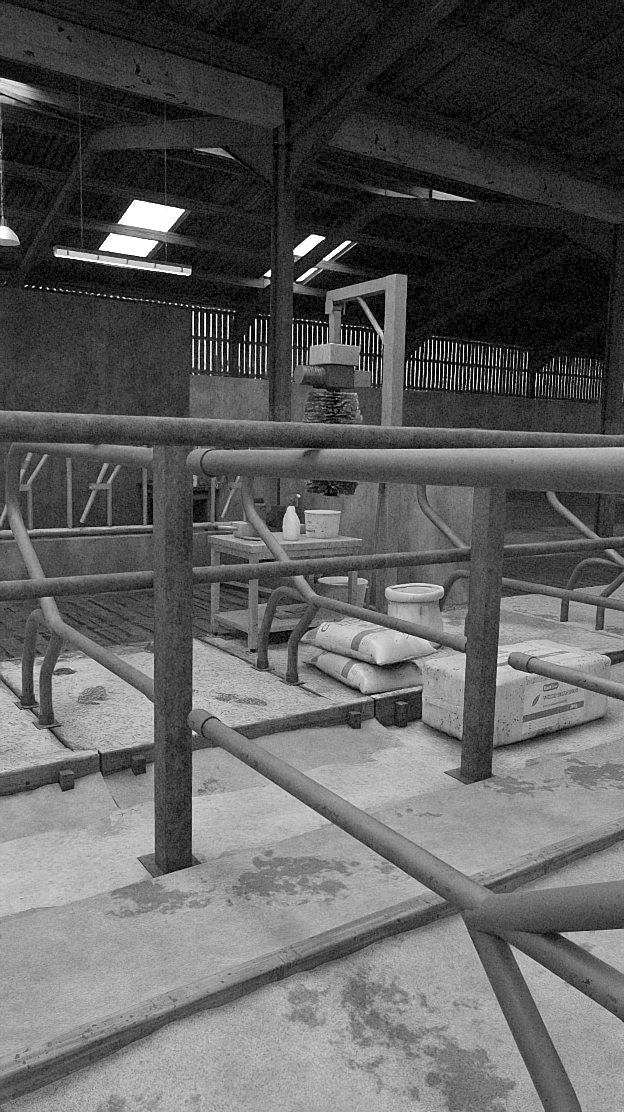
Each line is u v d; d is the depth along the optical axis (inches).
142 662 164.26
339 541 181.10
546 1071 44.46
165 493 80.69
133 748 108.75
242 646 178.69
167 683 83.27
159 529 82.23
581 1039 61.35
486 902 47.63
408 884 81.50
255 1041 58.84
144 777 107.58
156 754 86.19
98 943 71.86
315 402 223.53
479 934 47.97
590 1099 55.68
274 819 99.41
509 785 107.58
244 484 162.19
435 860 52.13
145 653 171.31
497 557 108.36
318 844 90.56
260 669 159.83
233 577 90.12
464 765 113.00
